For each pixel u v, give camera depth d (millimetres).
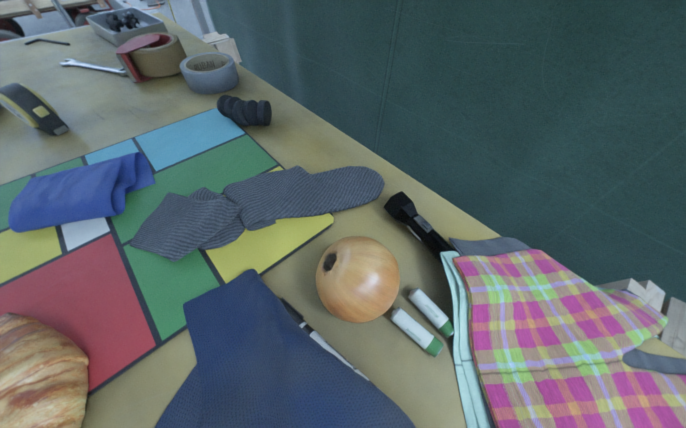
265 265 280
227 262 281
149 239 286
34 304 250
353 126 704
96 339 232
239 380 215
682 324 283
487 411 205
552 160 394
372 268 204
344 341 239
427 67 460
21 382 184
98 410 204
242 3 761
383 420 185
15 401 177
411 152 600
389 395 214
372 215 328
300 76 740
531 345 231
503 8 344
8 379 181
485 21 366
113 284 263
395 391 216
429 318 245
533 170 420
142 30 614
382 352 234
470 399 213
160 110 461
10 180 351
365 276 201
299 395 188
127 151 388
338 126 750
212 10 921
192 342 233
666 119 294
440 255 275
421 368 227
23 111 378
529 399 205
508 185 462
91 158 377
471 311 233
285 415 188
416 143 576
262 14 725
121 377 218
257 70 917
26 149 390
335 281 207
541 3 317
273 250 291
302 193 325
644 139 315
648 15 260
